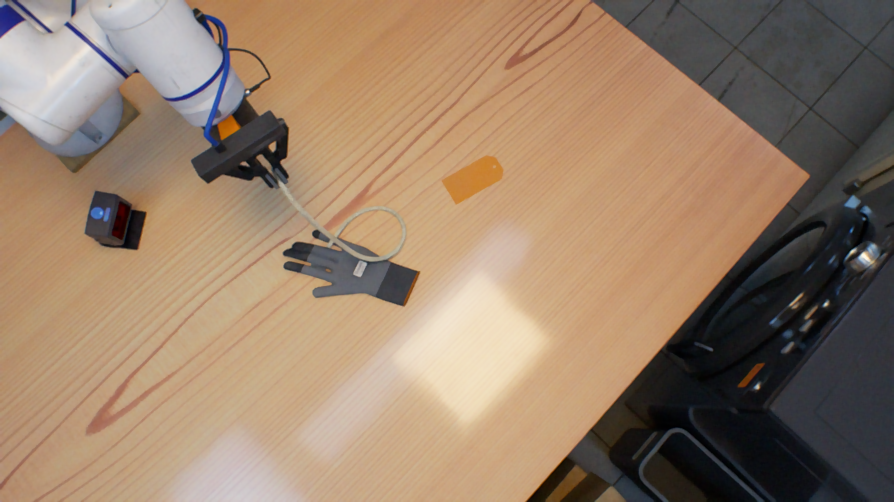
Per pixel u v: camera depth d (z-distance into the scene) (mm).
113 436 1168
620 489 1864
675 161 1258
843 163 2071
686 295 1197
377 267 1216
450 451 1145
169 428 1169
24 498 1147
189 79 781
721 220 1228
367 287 1204
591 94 1295
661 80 1298
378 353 1189
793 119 2111
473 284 1213
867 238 1207
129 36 721
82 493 1146
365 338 1196
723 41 2183
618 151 1266
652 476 1864
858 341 982
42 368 1200
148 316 1218
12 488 1151
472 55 1323
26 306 1229
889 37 2171
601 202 1243
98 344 1208
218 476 1147
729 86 2144
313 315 1209
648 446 1543
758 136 1265
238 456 1154
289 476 1143
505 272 1217
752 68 2157
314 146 1287
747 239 1218
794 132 2100
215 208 1263
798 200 2047
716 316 1619
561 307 1199
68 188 1283
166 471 1151
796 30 2186
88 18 799
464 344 1188
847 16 2193
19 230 1265
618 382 1164
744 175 1247
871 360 972
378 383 1177
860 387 964
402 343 1192
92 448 1164
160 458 1157
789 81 2143
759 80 2146
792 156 2081
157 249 1248
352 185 1266
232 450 1157
